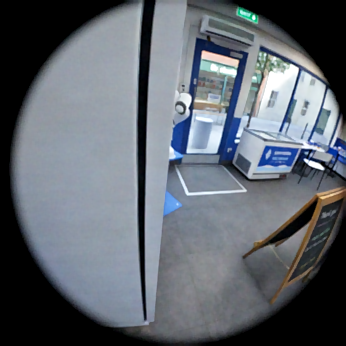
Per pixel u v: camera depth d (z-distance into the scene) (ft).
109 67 0.663
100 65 0.648
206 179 8.965
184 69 7.492
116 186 0.991
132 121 0.816
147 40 0.674
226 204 7.242
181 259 4.621
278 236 4.146
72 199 0.955
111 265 1.416
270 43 7.642
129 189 1.027
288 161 9.421
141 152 0.959
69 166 0.845
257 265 4.663
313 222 2.737
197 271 4.342
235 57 7.736
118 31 0.596
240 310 3.455
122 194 1.033
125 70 0.688
